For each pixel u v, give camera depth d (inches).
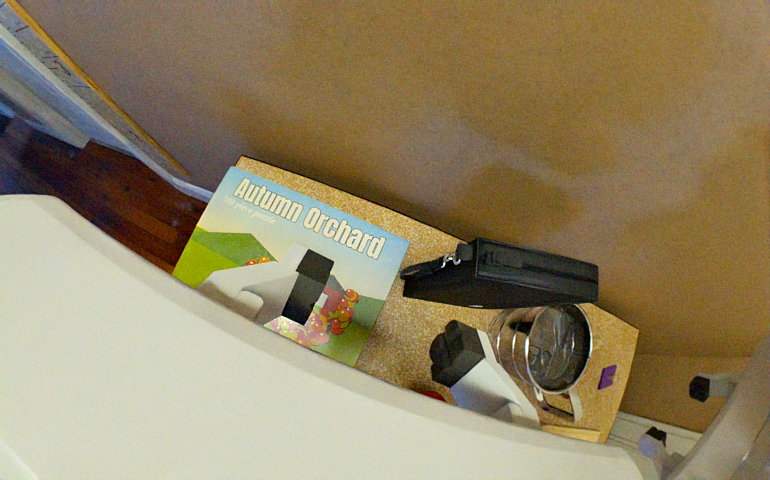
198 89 14.21
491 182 11.54
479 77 6.95
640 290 11.16
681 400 11.79
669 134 3.93
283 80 11.16
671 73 2.71
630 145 5.33
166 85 14.79
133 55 12.22
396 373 15.27
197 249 15.59
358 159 15.36
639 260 9.24
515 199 11.67
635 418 16.62
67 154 58.24
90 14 8.86
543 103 6.40
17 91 32.94
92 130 48.89
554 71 5.24
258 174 18.72
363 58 8.38
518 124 7.75
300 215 15.54
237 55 10.38
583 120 5.93
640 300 12.02
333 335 14.00
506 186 11.19
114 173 54.17
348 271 14.66
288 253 3.23
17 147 64.34
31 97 36.80
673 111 3.36
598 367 13.67
